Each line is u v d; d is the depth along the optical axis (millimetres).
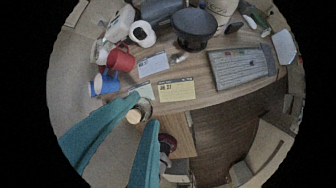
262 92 779
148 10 140
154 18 170
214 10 98
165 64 248
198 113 1001
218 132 973
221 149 980
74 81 129
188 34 122
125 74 278
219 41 214
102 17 124
